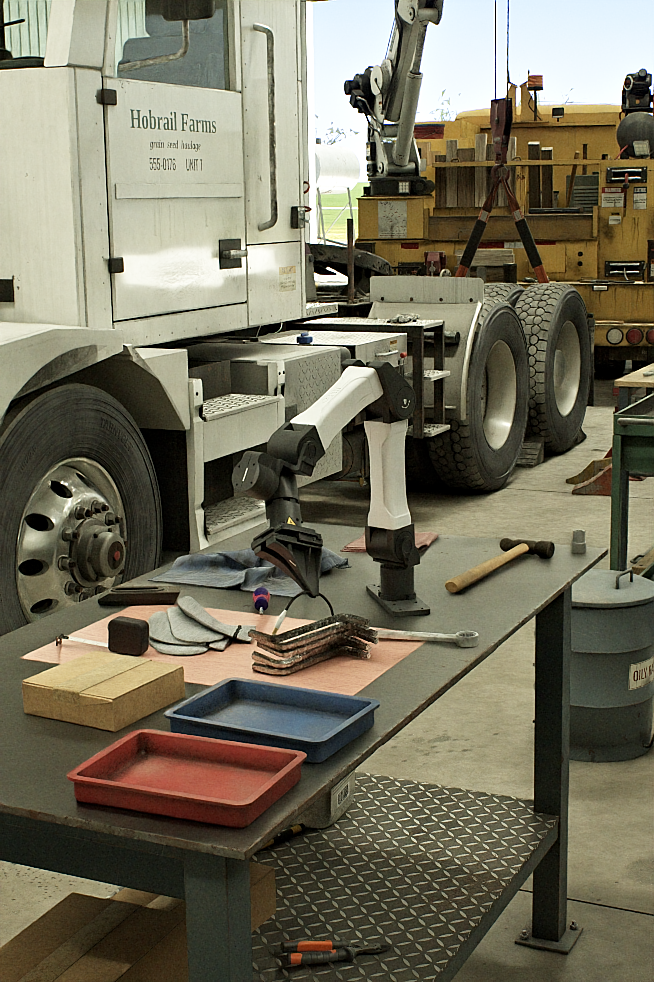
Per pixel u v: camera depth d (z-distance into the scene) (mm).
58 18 4634
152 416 5039
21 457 4302
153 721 2125
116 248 4909
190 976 1839
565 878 3210
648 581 4291
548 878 3177
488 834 3052
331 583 2868
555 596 2774
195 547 5136
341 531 3312
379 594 2725
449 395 7495
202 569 2971
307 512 7651
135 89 4946
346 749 2004
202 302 5440
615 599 4129
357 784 3324
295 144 6036
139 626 2413
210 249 5466
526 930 3250
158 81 6059
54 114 4653
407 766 4219
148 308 5111
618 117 14925
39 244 4766
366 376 2544
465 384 7461
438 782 4100
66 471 4608
